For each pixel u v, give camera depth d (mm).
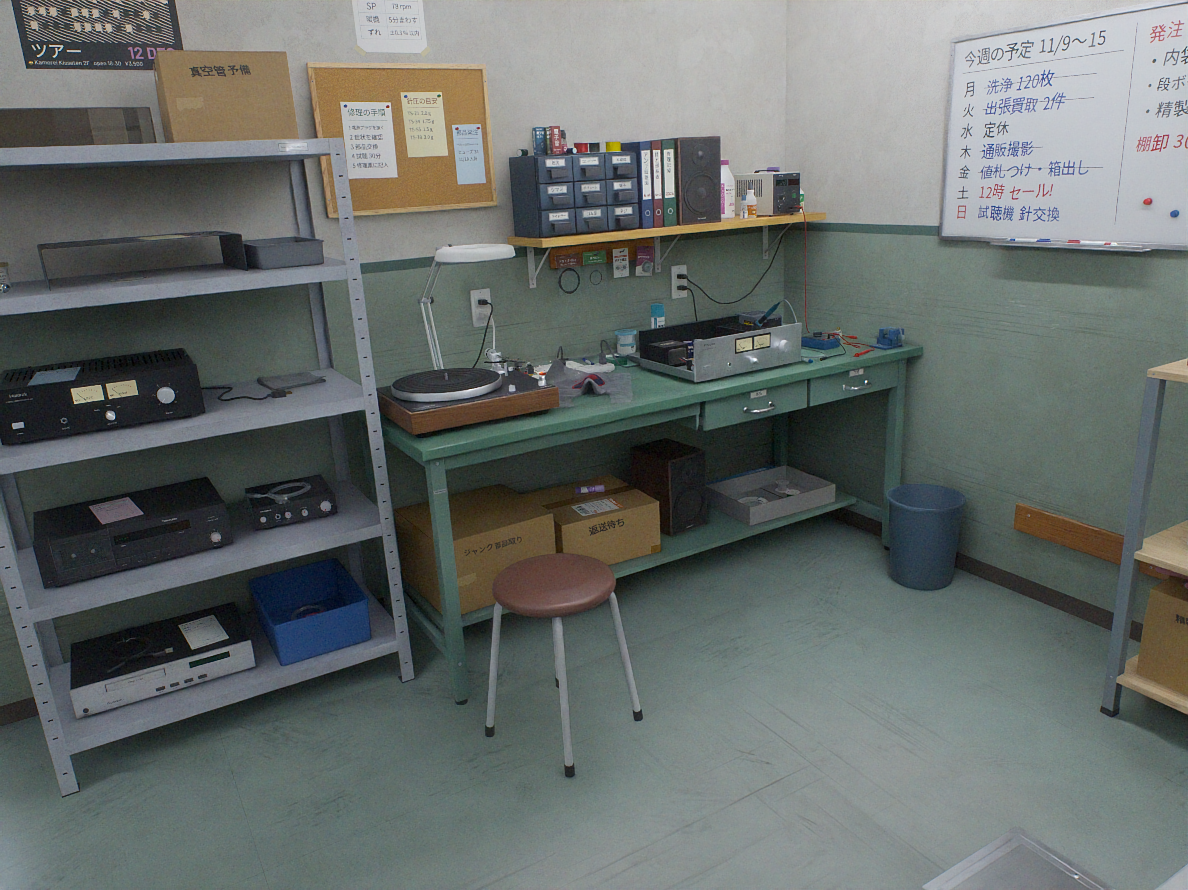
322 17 2474
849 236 3222
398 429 2367
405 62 2616
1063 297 2572
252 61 2062
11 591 2003
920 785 2046
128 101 2286
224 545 2338
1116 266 2425
